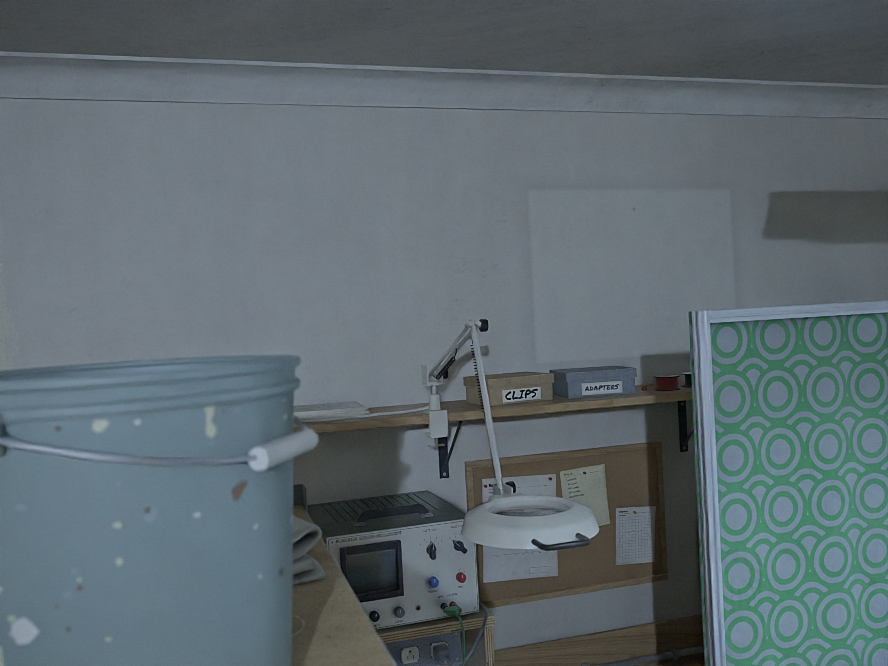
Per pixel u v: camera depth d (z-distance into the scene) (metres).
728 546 1.295
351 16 1.565
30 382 0.446
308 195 1.904
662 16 1.654
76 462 0.455
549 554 2.061
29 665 0.465
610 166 2.126
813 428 1.346
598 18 1.646
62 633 0.462
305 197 1.902
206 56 1.749
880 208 2.373
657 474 2.151
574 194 2.097
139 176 1.799
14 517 0.458
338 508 1.778
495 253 2.036
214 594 0.495
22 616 0.463
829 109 2.307
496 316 2.037
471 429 2.018
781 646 1.329
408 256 1.972
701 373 1.252
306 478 1.903
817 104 2.292
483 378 1.433
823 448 1.352
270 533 0.536
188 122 1.828
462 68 1.927
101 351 1.777
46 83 1.733
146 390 0.464
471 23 1.636
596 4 1.570
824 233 2.317
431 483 1.989
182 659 0.484
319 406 1.830
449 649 1.607
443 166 1.997
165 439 0.472
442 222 1.997
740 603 1.300
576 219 2.098
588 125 2.108
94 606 0.463
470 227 2.017
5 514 0.459
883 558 1.394
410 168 1.974
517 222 2.052
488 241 2.030
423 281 1.983
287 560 0.566
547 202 2.075
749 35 1.799
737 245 2.235
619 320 2.133
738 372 1.302
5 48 1.638
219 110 1.847
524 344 2.058
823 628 1.353
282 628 0.557
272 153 1.881
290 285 1.892
